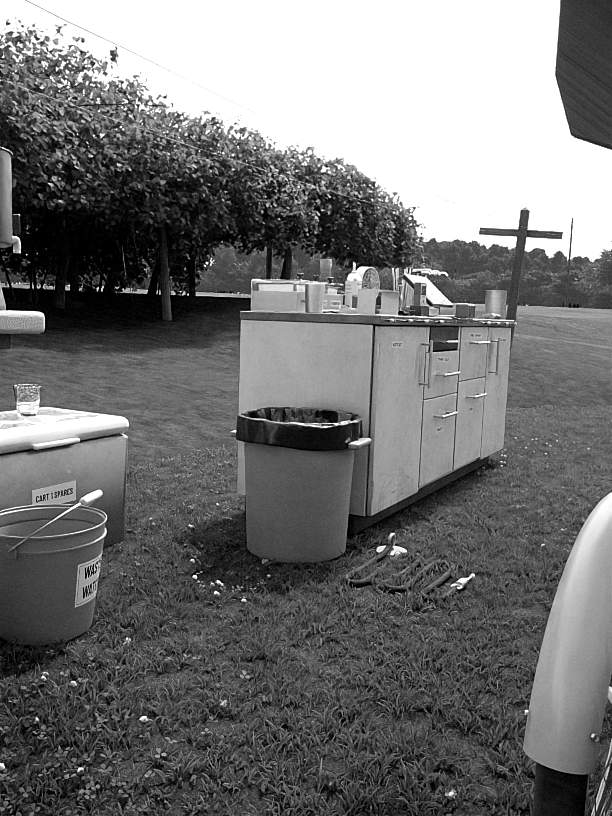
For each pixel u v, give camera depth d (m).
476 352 3.368
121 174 6.344
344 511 2.304
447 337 3.002
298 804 1.100
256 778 1.202
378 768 1.197
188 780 1.191
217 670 1.561
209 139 7.234
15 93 5.308
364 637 1.745
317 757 1.242
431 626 1.820
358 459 2.496
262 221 8.205
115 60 7.252
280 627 1.786
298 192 8.591
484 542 2.450
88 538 1.659
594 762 0.743
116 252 8.274
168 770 1.183
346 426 2.215
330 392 2.527
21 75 5.908
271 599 1.926
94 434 2.255
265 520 2.250
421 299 2.981
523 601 2.003
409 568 2.191
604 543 0.829
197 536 2.489
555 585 2.133
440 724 1.380
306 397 2.576
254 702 1.385
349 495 2.334
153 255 9.360
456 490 3.229
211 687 1.466
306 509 2.214
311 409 2.517
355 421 2.261
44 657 1.591
